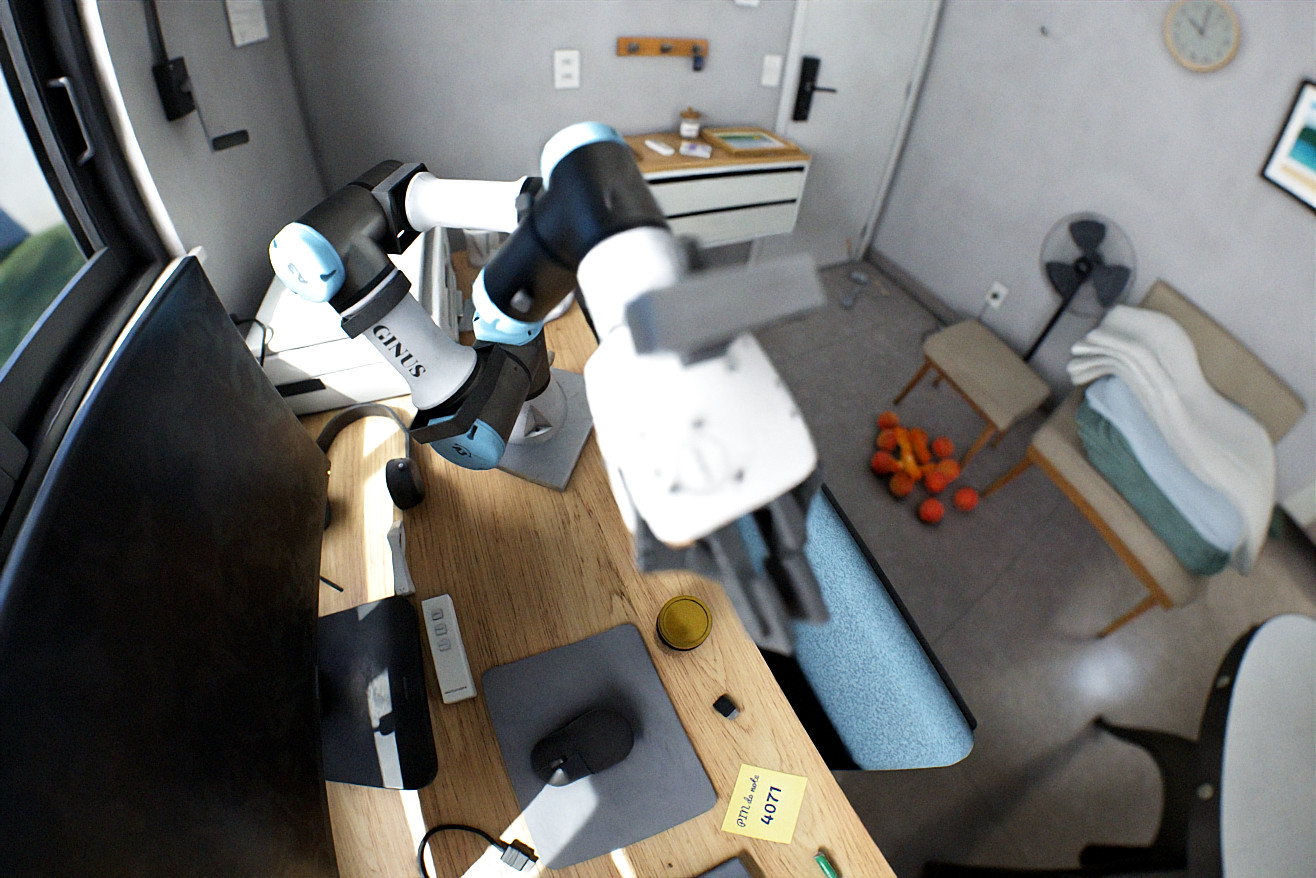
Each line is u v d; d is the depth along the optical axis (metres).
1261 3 0.458
